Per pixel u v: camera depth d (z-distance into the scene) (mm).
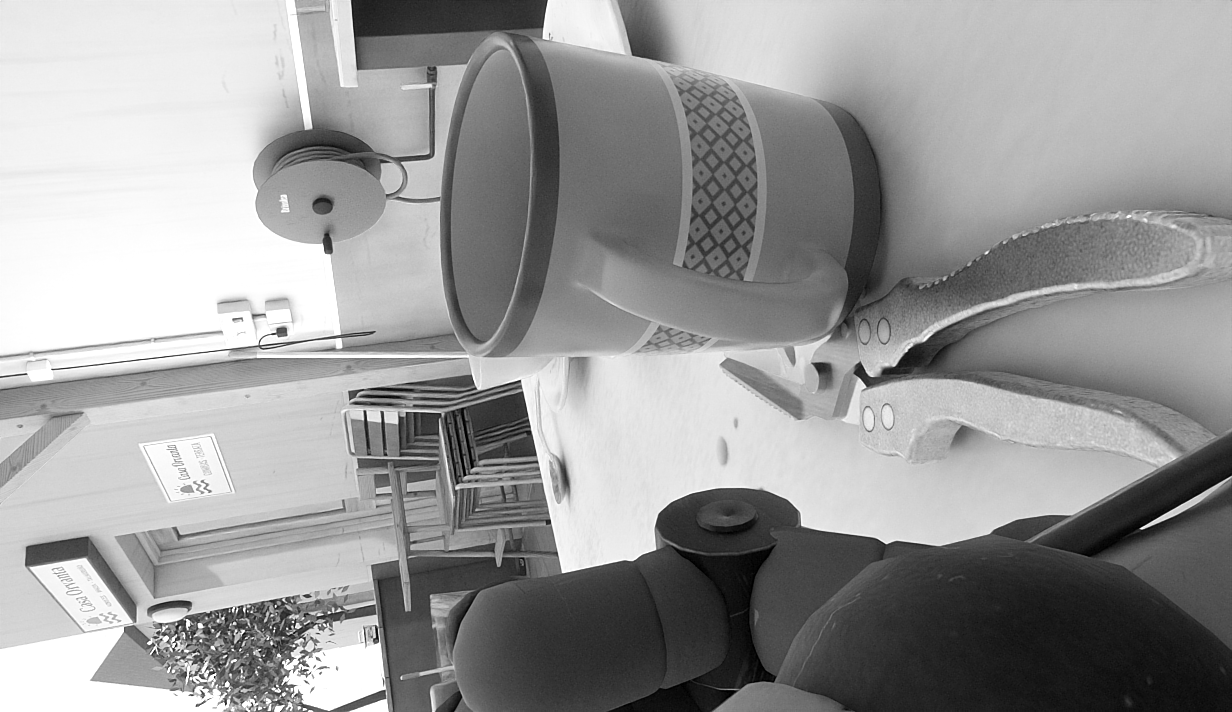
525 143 329
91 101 2908
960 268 249
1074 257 209
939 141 271
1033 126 235
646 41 495
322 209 3186
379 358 4196
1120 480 223
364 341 4200
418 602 6381
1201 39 189
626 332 283
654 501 581
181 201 3309
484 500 6390
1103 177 216
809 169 287
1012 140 243
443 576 6490
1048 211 234
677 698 104
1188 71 193
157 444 4482
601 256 251
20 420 3877
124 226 3344
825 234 289
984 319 250
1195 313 198
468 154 326
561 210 253
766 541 96
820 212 288
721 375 451
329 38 2908
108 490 4725
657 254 268
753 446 424
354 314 4028
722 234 274
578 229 256
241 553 6056
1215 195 190
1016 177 243
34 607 5572
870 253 299
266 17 2807
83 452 4410
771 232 281
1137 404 202
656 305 243
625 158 261
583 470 758
